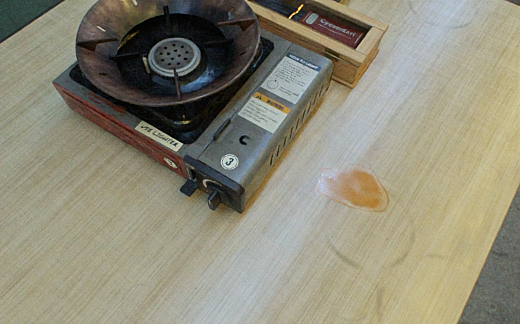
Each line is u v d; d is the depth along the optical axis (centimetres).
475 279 53.0
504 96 68.6
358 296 51.6
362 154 62.2
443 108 67.0
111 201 57.3
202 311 50.2
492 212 57.9
